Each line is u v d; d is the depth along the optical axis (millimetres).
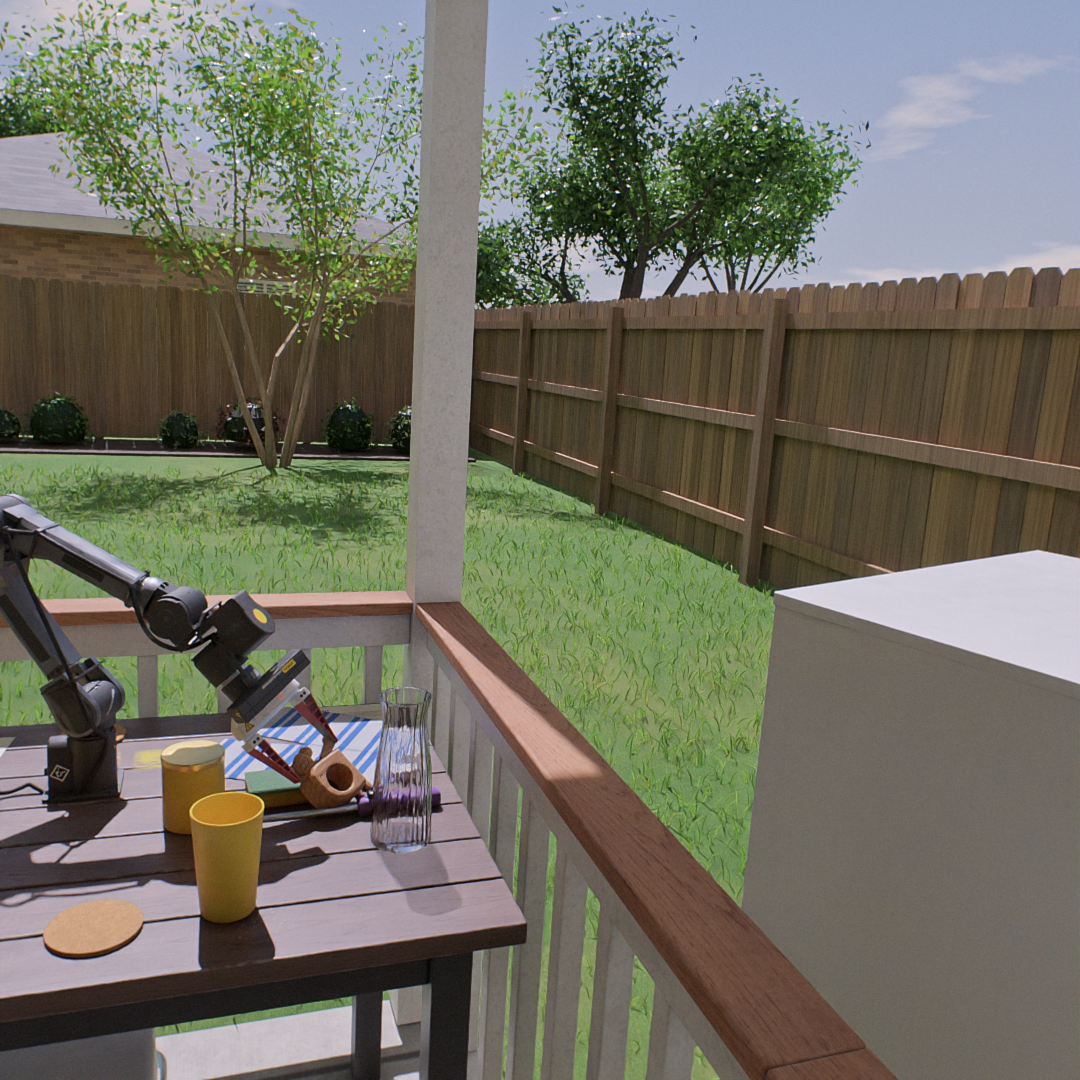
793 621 1267
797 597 1263
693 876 889
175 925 1061
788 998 726
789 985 741
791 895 1302
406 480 9510
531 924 1262
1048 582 1452
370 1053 1783
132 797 1342
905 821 1152
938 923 1126
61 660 1276
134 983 970
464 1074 1178
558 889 1123
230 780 1411
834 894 1244
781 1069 652
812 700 1251
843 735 1216
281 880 1161
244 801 1112
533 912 1259
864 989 1216
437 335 1681
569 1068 1163
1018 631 1160
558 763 1115
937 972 1131
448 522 1758
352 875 1182
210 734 1567
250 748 1290
